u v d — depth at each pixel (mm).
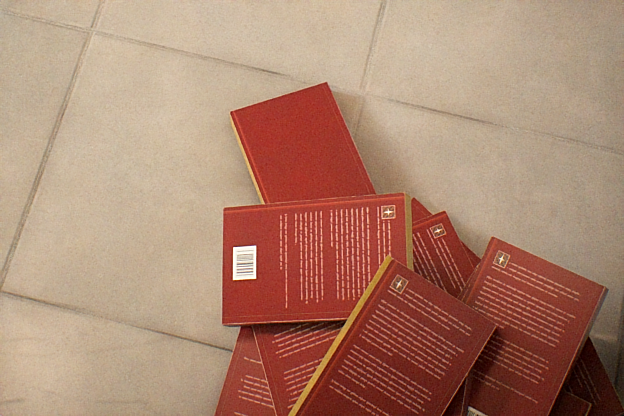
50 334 1220
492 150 1309
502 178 1295
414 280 1069
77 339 1218
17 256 1254
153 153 1305
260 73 1347
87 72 1345
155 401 1192
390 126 1320
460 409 1084
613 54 1360
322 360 1078
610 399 1115
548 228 1272
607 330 1226
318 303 1123
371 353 1065
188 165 1299
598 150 1310
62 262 1252
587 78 1347
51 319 1226
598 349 1217
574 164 1303
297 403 1071
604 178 1296
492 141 1314
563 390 1088
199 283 1243
